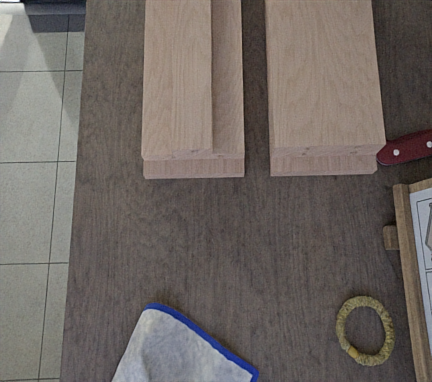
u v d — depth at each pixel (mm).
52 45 1463
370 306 452
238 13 513
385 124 507
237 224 485
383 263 469
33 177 1353
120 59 540
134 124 518
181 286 471
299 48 481
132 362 427
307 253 475
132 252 481
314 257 473
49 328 1242
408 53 528
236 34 507
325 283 466
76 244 486
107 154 510
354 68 473
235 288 468
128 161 507
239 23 510
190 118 466
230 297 466
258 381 445
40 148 1375
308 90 469
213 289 469
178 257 478
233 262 475
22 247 1301
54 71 1439
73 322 466
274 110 465
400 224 449
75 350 459
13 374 1216
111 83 532
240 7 515
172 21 514
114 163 507
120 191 499
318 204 487
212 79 494
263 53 535
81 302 470
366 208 484
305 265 472
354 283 465
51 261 1288
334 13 490
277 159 485
